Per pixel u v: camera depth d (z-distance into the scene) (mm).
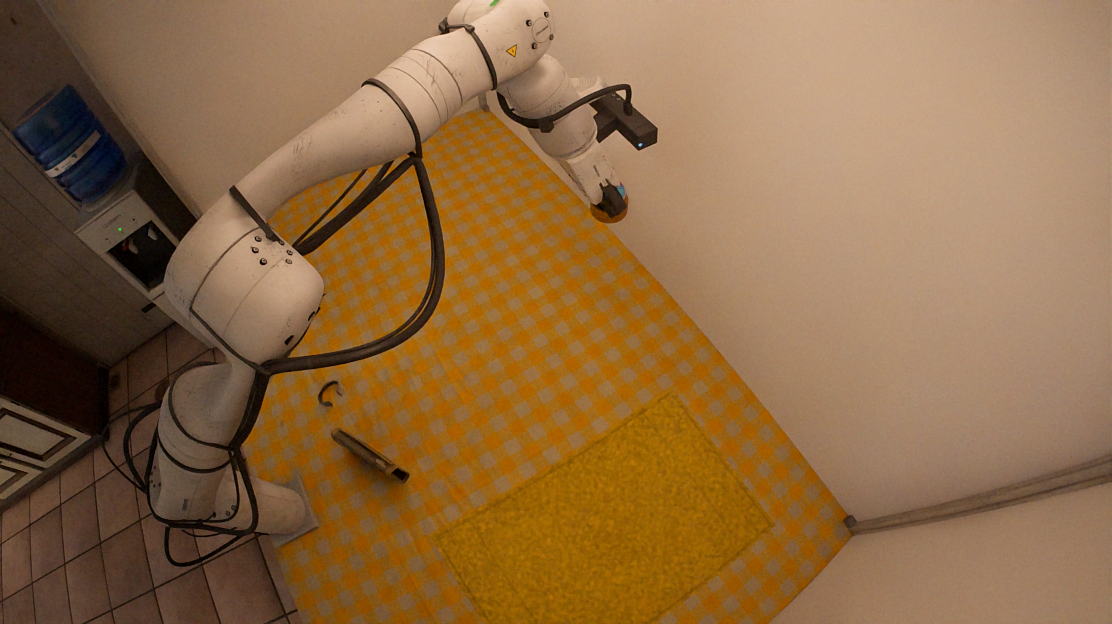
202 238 213
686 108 599
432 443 761
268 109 906
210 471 326
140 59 596
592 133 488
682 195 721
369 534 667
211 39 680
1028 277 257
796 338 625
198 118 792
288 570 618
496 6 302
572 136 461
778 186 522
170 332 1793
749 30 423
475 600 611
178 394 288
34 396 1081
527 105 410
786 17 370
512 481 726
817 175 455
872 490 574
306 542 650
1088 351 215
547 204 1069
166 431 287
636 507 694
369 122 271
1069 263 215
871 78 326
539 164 1151
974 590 266
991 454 346
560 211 1055
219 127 848
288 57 838
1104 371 203
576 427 778
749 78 467
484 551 656
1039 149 207
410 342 871
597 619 593
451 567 640
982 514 354
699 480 714
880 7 274
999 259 281
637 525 677
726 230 665
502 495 709
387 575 630
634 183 834
